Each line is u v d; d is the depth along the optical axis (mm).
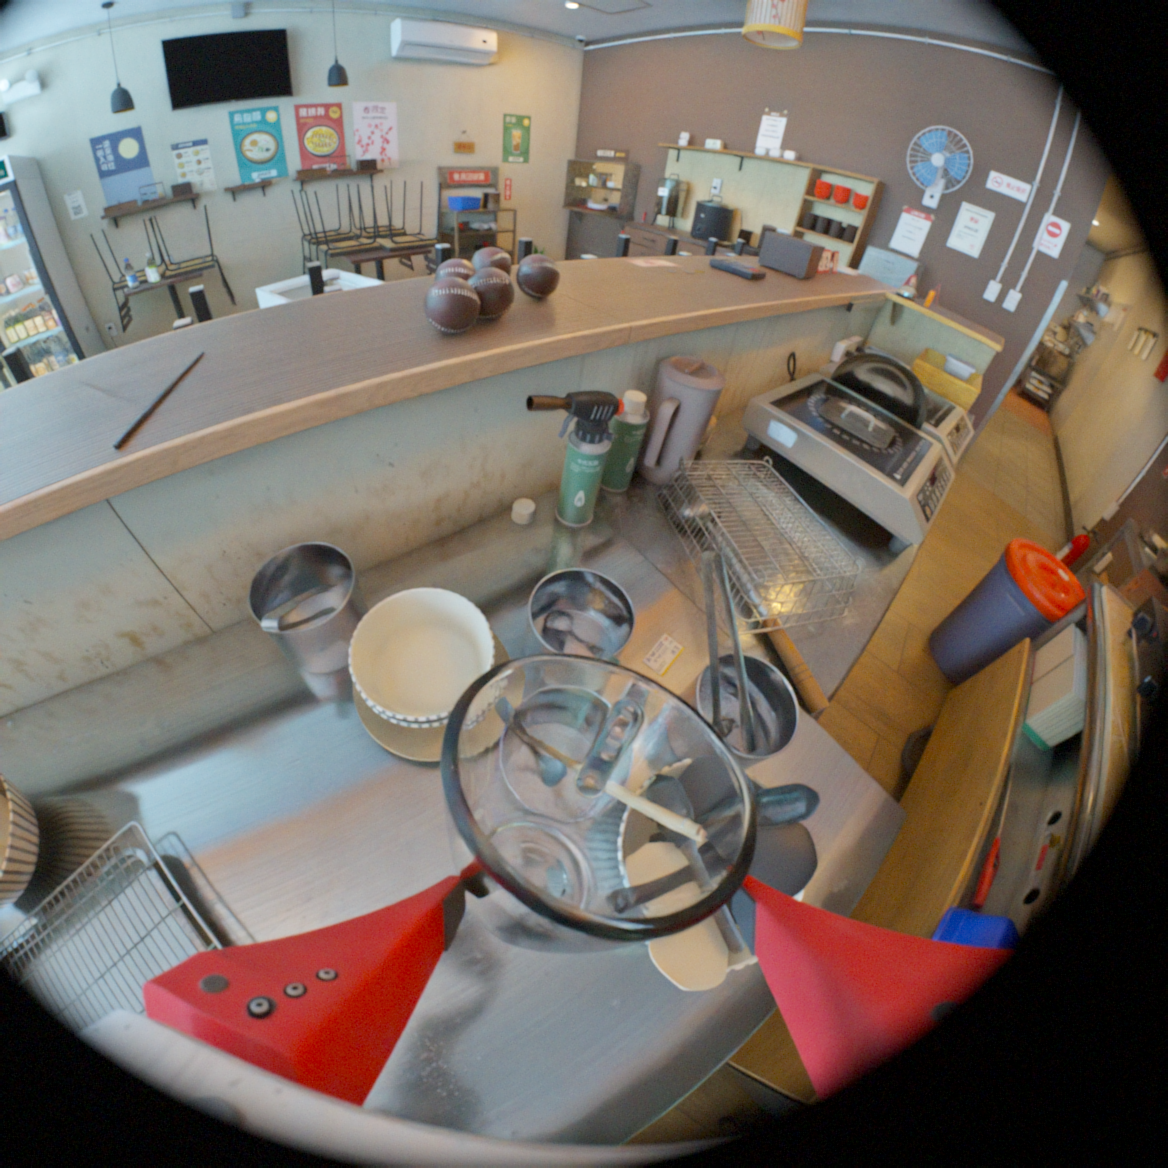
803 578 644
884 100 1720
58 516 301
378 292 682
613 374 697
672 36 2635
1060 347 3349
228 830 347
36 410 394
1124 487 1257
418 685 447
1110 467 1510
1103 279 2818
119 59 1720
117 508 368
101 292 2633
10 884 198
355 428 490
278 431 395
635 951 284
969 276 1791
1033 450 2658
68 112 1735
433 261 3055
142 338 3044
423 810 389
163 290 2937
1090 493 1671
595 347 575
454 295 477
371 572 628
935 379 1132
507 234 4440
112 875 271
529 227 4522
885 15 1316
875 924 497
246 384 424
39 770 339
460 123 3403
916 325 1334
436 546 673
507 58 3163
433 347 496
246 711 452
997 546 1719
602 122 3694
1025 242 1409
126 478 327
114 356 509
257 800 377
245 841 342
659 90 3027
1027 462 2472
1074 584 861
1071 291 3676
